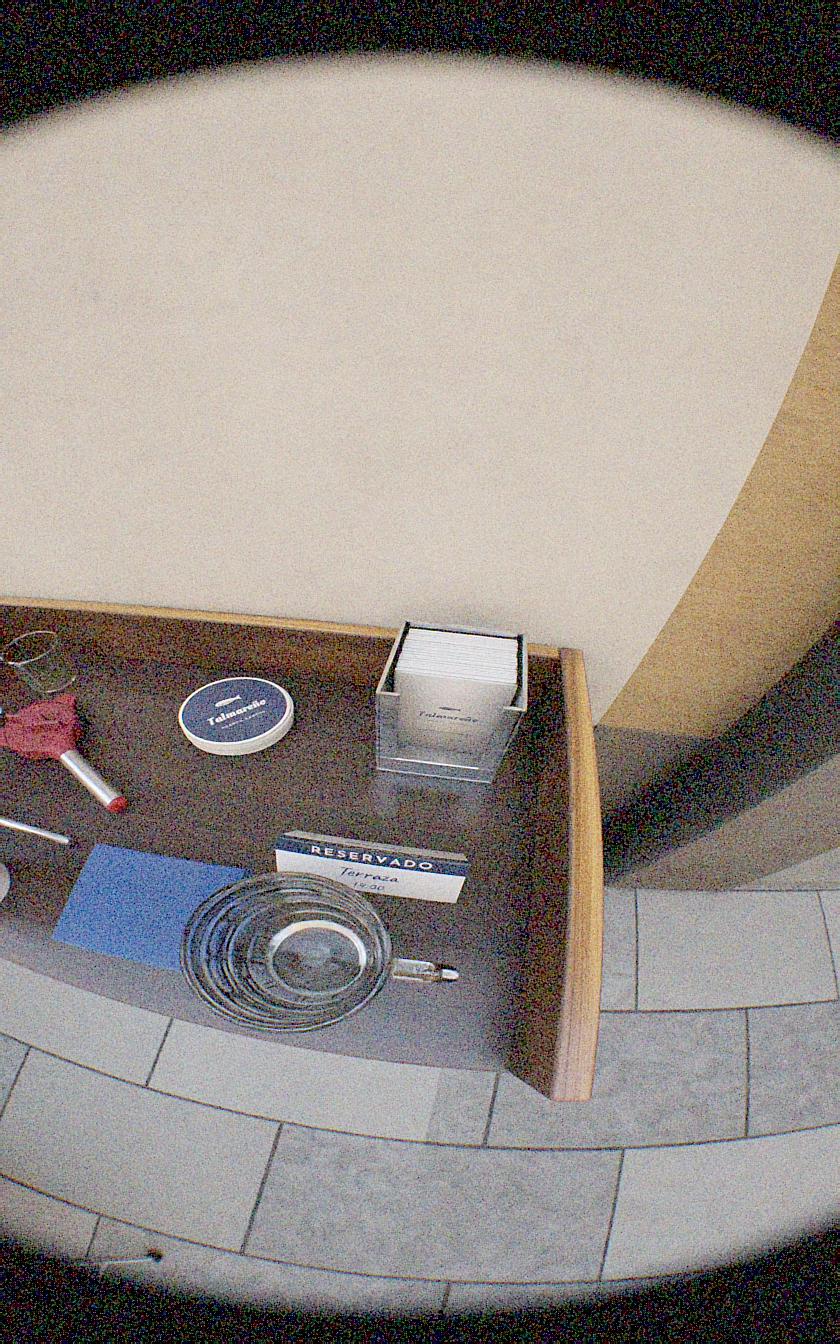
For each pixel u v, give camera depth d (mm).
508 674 349
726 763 426
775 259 140
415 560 379
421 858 301
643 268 166
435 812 382
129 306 213
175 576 430
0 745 387
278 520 362
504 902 319
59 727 398
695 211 128
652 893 1102
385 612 434
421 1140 616
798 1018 776
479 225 160
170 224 163
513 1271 345
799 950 928
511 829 370
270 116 103
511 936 298
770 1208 384
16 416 288
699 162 102
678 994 873
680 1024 810
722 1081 677
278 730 425
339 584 413
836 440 222
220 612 455
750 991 856
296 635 446
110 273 191
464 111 98
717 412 231
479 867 343
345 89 88
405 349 234
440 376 247
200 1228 405
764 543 303
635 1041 787
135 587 450
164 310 217
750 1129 564
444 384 252
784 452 241
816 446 230
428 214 157
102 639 499
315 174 137
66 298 204
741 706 462
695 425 243
